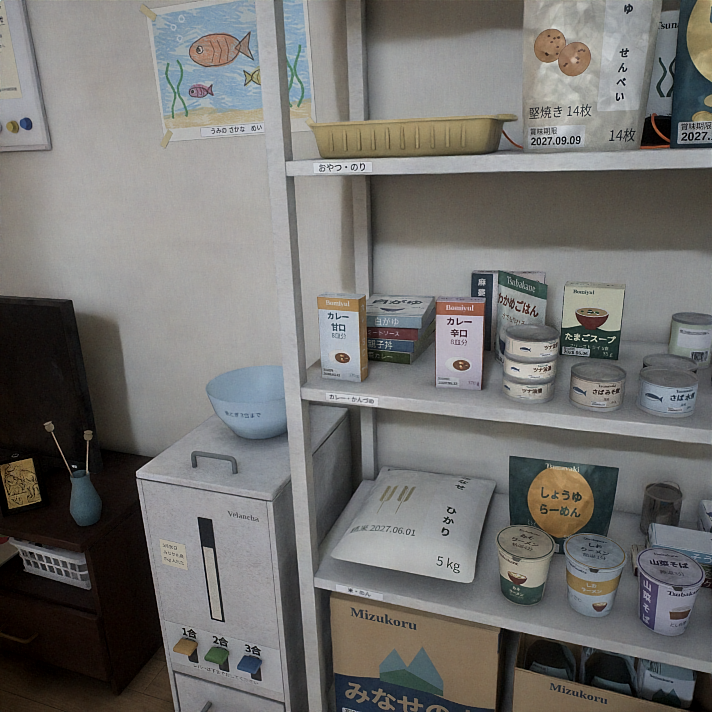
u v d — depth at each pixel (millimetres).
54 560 1733
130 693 1630
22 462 1567
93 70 1526
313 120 1378
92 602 1571
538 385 991
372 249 1426
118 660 1610
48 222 1722
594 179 1225
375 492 1403
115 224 1648
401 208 1373
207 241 1568
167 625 1397
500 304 1170
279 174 988
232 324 1621
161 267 1641
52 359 1550
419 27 1246
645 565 1060
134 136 1545
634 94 854
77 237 1704
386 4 1254
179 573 1331
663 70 991
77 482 1493
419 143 953
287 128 979
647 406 951
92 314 1772
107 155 1589
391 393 1061
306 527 1196
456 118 915
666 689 1211
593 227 1253
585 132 873
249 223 1512
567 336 1200
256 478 1236
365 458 1566
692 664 1013
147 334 1727
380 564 1195
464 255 1359
